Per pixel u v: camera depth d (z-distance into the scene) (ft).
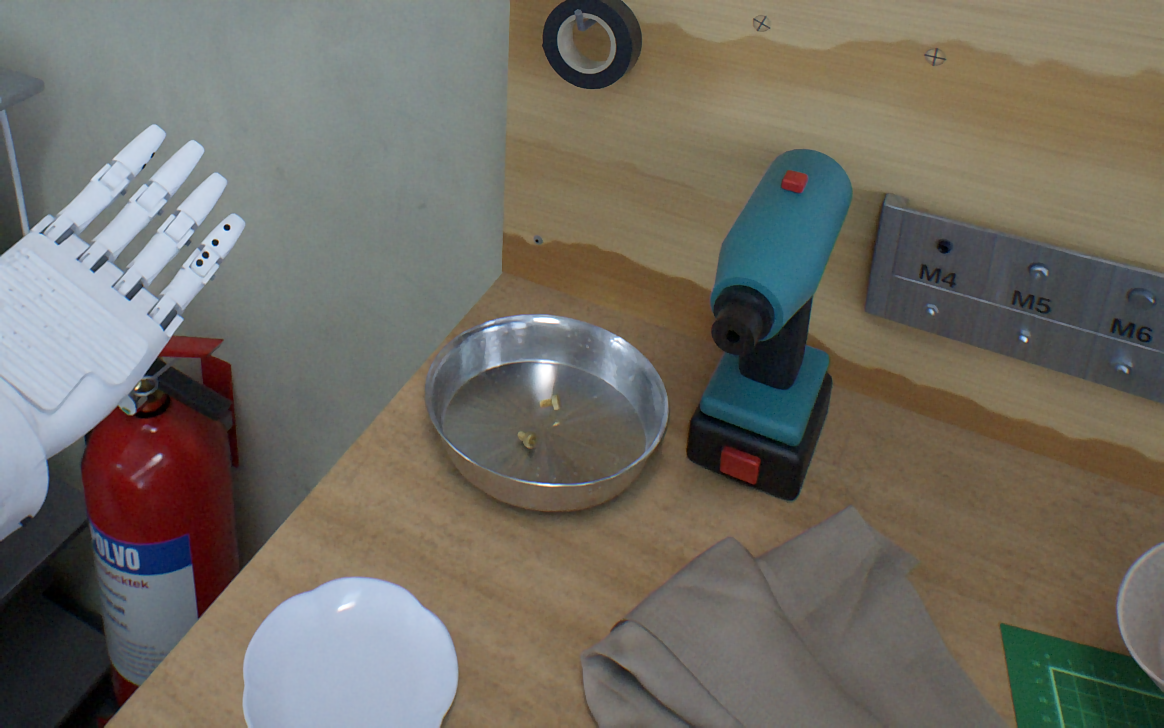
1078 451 2.183
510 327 2.426
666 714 1.715
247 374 3.730
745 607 1.795
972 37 2.038
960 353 2.246
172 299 1.639
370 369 3.397
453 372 2.346
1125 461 2.141
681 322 2.579
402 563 1.990
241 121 3.342
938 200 2.169
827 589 1.926
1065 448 2.195
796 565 1.941
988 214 2.126
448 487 2.155
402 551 2.014
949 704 1.734
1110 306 2.012
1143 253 2.003
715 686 1.696
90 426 1.424
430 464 2.210
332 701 1.723
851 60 2.170
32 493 1.260
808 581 1.931
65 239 1.606
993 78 2.041
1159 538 2.035
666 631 1.766
